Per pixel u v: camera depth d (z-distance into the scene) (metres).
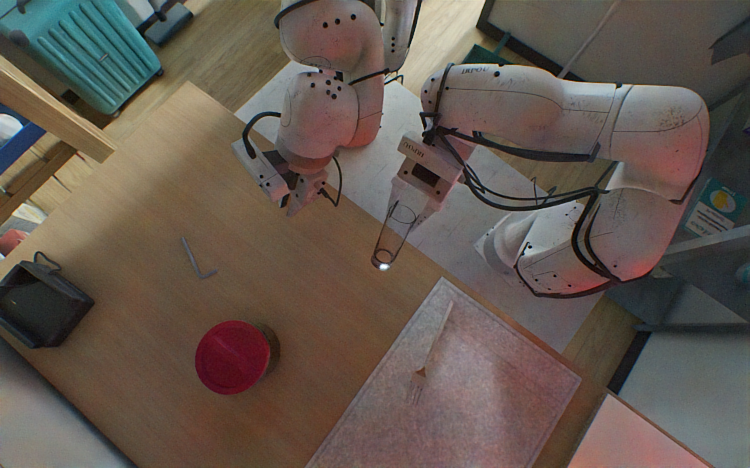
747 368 1.047
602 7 1.465
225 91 1.800
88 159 1.145
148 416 0.641
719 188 1.148
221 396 0.651
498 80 0.408
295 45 0.420
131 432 0.635
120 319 0.681
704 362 1.183
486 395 0.654
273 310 0.688
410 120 0.955
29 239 0.715
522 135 0.417
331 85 0.422
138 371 0.659
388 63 0.687
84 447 0.600
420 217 0.580
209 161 0.760
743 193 1.165
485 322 0.685
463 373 0.663
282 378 0.659
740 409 0.991
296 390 0.654
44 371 0.657
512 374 0.663
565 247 0.458
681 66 1.455
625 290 1.485
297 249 0.717
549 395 0.655
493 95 0.410
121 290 0.694
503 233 0.805
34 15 1.262
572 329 0.831
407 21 0.585
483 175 0.920
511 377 0.662
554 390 0.657
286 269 0.707
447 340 0.676
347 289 0.699
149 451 0.628
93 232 0.720
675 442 0.641
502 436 0.638
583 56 1.677
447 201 0.902
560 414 0.648
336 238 0.723
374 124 0.458
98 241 0.716
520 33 1.784
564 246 0.461
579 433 0.643
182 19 1.845
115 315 0.682
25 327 0.637
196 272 0.698
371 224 0.731
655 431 0.630
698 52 1.381
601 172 1.719
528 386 0.658
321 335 0.678
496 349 0.673
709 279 1.096
